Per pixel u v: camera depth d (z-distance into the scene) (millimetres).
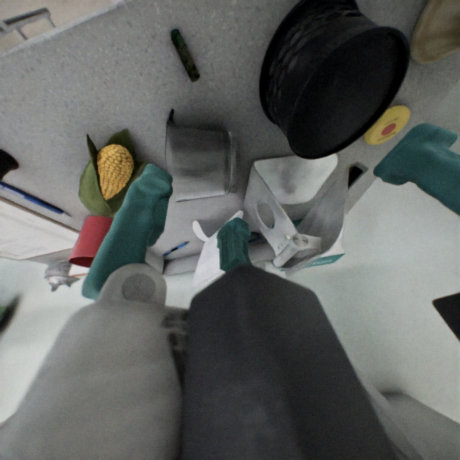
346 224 544
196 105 179
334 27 103
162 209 75
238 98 177
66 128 187
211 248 359
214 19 129
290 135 140
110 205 227
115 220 58
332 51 95
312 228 239
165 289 52
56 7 570
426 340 373
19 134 188
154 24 129
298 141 146
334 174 293
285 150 240
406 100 196
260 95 174
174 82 161
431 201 521
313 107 122
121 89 161
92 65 145
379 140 225
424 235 478
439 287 414
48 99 163
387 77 110
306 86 107
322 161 259
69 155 215
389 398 329
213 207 344
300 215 407
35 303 663
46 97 161
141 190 74
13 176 234
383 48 98
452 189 63
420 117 216
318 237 194
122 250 52
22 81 150
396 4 131
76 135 194
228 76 160
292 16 130
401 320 399
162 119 188
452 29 131
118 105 173
